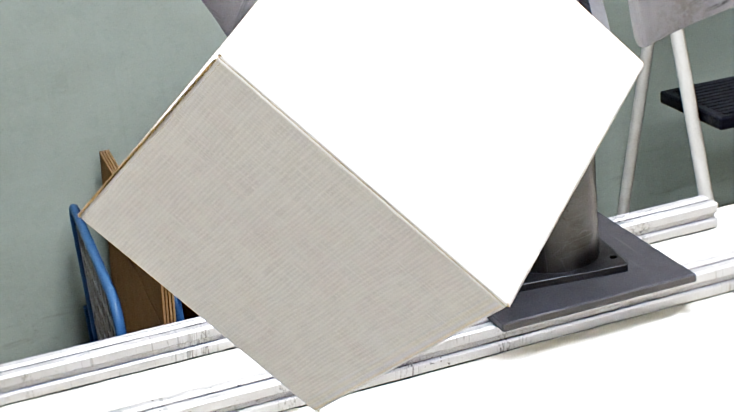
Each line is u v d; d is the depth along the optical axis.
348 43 0.328
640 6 0.402
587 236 0.871
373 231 0.325
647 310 0.870
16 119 2.321
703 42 2.744
